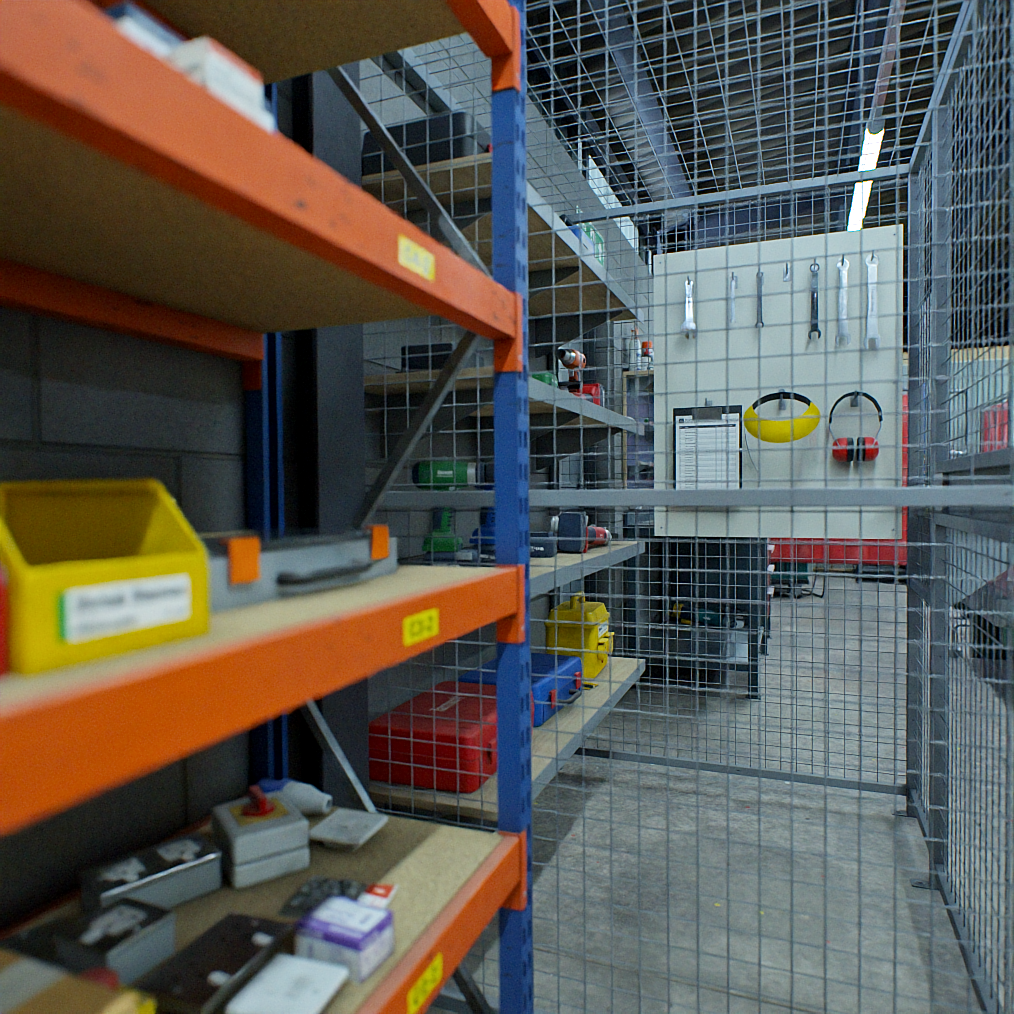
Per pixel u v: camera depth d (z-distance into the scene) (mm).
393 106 1738
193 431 1166
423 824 1144
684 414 2560
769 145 4949
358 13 1049
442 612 862
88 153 583
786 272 2455
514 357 1083
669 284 2617
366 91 1630
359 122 1424
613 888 1980
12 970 569
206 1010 707
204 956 782
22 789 397
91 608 500
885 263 2368
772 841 2237
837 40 3969
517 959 1108
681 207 2626
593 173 4332
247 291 985
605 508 3834
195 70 574
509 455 1092
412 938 852
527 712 1130
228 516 1237
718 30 3652
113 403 1030
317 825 1090
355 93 1191
